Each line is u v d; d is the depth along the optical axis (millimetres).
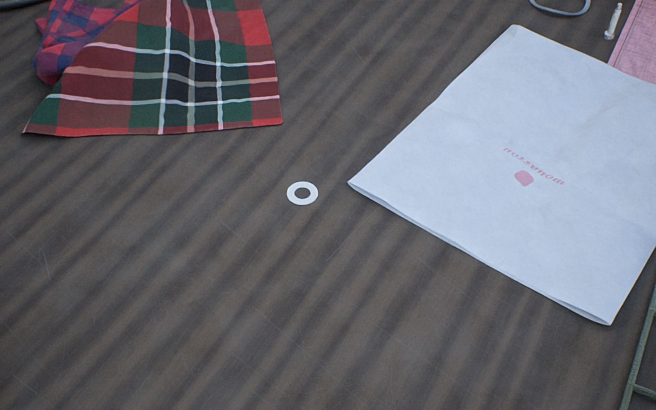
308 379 461
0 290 505
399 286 509
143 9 654
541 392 456
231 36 688
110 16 714
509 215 551
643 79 660
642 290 507
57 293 503
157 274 514
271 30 709
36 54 653
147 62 638
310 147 601
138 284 509
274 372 464
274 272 516
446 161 582
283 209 555
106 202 559
